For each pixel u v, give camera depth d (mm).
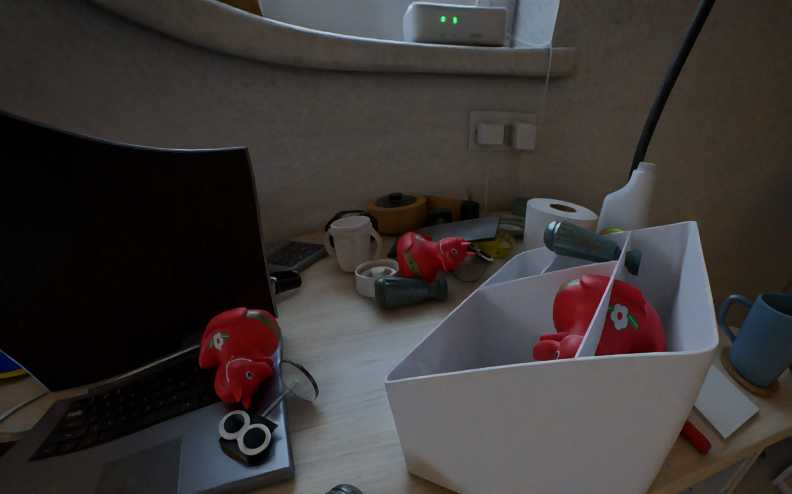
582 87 565
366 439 328
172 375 365
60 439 306
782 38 640
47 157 274
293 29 415
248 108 465
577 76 552
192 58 430
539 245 482
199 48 428
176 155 288
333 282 507
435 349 291
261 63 442
